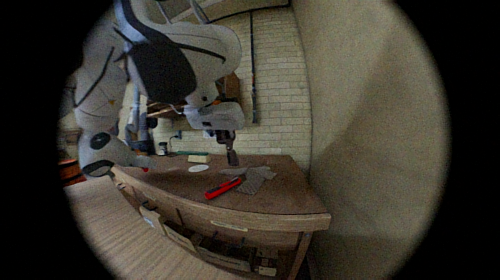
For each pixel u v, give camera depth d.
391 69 0.133
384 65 0.149
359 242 0.199
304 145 0.837
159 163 0.622
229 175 0.480
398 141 0.146
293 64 0.784
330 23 0.303
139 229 0.108
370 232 0.175
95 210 0.092
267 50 0.810
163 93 0.086
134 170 0.440
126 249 0.064
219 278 0.070
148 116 0.792
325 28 0.355
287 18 0.724
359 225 0.229
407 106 0.115
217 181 0.414
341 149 0.413
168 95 0.092
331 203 0.449
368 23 0.138
